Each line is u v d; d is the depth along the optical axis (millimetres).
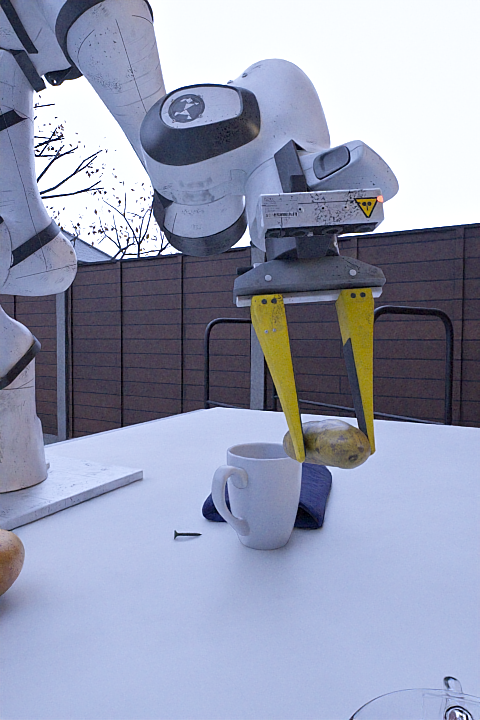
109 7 495
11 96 652
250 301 397
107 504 651
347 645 352
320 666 329
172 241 537
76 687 308
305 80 446
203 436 1118
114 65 526
